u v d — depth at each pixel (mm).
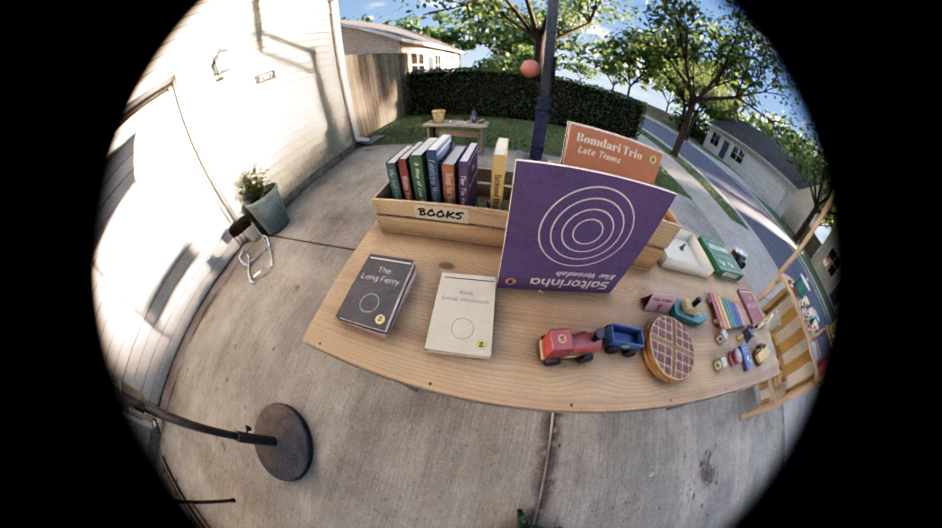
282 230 1874
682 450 573
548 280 479
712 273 524
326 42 1661
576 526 465
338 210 2030
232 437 382
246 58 796
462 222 564
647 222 319
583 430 816
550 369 388
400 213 583
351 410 892
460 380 381
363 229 1807
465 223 564
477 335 421
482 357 409
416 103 4683
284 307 1271
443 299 475
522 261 439
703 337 378
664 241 446
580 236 371
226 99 858
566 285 488
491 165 2594
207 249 1251
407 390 990
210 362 860
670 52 2111
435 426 876
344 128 2825
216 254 1380
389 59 3445
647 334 385
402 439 822
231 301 1259
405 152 534
